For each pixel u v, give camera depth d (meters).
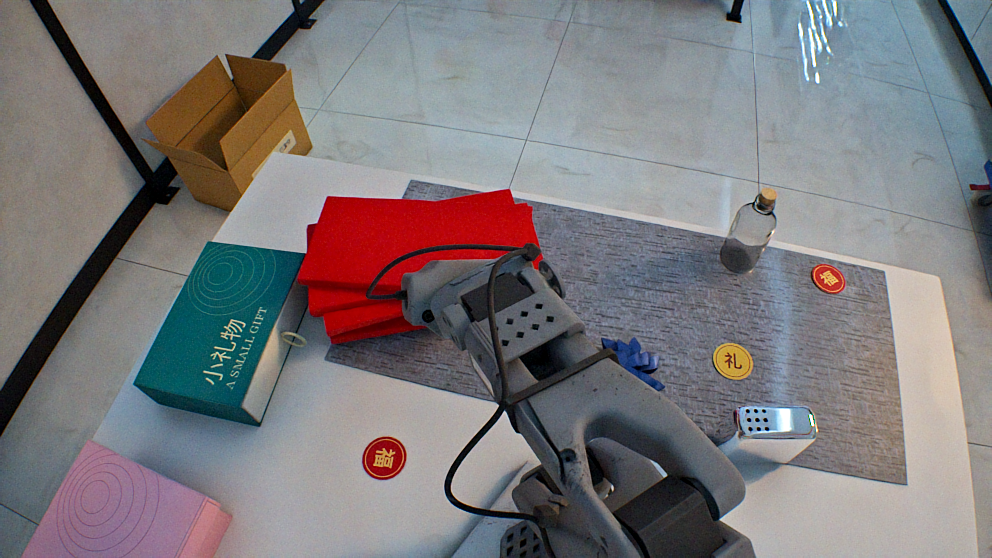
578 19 2.389
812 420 0.409
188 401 0.456
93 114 1.471
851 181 1.836
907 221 1.735
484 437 0.474
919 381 0.495
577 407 0.240
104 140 1.534
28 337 1.386
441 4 2.472
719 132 1.966
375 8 2.466
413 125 1.988
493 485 0.450
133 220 1.713
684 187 1.811
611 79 2.137
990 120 2.066
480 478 0.454
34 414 1.358
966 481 0.437
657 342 0.522
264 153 1.693
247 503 0.439
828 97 2.101
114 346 1.485
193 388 0.449
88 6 1.351
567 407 0.241
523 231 0.511
